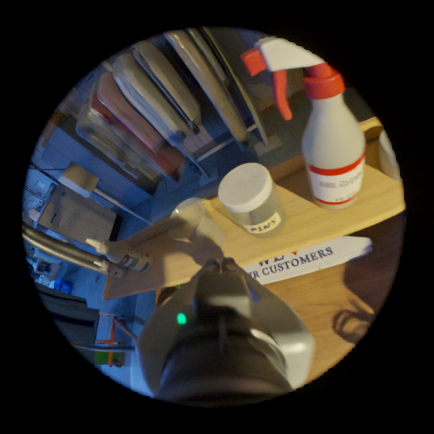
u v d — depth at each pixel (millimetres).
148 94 1002
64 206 2426
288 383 55
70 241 2405
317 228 231
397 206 179
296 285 404
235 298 86
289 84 2066
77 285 3177
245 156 2193
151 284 359
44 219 2088
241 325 77
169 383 55
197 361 62
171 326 92
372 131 227
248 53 105
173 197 2674
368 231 366
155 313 106
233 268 215
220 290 92
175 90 1012
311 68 111
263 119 2396
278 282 432
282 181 304
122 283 420
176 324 94
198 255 327
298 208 262
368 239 325
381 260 322
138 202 3263
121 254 331
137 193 2982
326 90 116
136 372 1467
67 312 843
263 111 2369
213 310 86
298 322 88
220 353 63
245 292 89
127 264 349
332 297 348
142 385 1352
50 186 3006
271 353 69
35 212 2077
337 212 225
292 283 412
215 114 2375
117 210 3779
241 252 280
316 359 301
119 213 3619
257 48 104
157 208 2782
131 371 1498
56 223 2234
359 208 210
